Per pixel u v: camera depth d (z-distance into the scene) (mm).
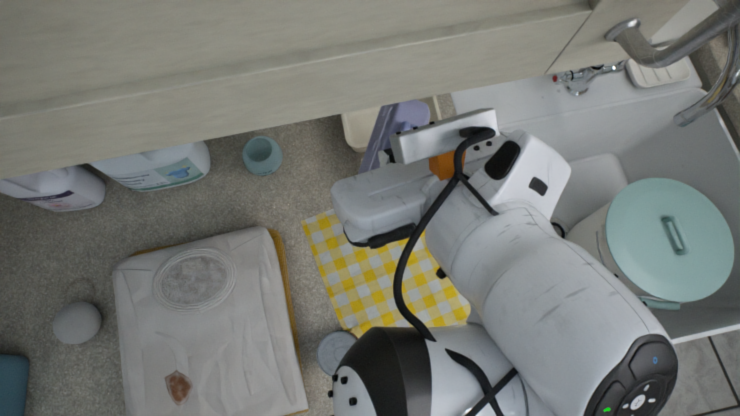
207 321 686
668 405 1554
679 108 996
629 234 895
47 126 248
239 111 279
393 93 300
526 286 261
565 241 284
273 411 656
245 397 659
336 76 264
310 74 256
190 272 700
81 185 739
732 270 952
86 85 233
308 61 245
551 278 256
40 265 775
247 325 684
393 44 249
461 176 333
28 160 279
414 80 289
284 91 268
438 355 283
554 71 321
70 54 209
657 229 896
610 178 1208
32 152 271
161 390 659
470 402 270
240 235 720
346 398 278
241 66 243
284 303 695
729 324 812
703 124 953
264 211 808
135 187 784
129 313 685
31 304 756
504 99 925
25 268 773
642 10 268
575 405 226
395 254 787
